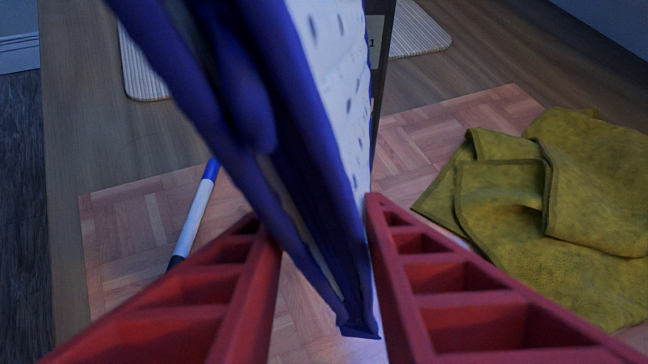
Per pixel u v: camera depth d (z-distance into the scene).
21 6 1.621
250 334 0.071
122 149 0.386
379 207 0.111
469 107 0.435
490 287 0.075
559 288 0.291
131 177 0.365
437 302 0.068
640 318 0.281
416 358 0.055
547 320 0.064
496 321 0.068
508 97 0.448
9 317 1.084
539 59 0.498
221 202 0.348
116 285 0.298
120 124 0.407
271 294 0.096
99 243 0.320
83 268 0.308
